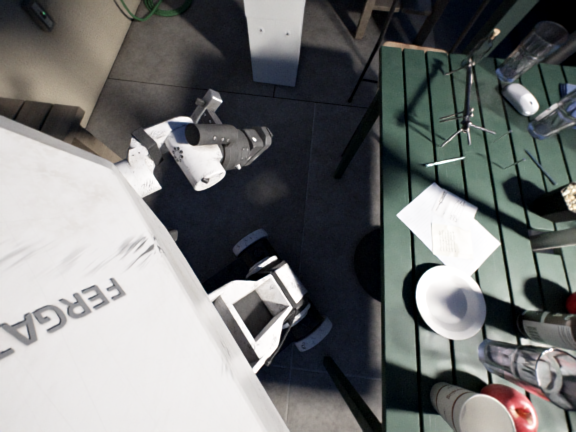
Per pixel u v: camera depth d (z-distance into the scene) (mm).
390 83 675
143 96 1546
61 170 56
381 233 552
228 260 1244
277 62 1436
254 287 492
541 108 661
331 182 1393
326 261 1254
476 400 411
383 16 1824
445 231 545
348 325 1163
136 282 51
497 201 573
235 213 1322
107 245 52
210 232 1286
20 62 1087
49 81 1223
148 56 1649
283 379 1089
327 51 1702
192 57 1656
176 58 1650
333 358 1119
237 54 1674
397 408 442
